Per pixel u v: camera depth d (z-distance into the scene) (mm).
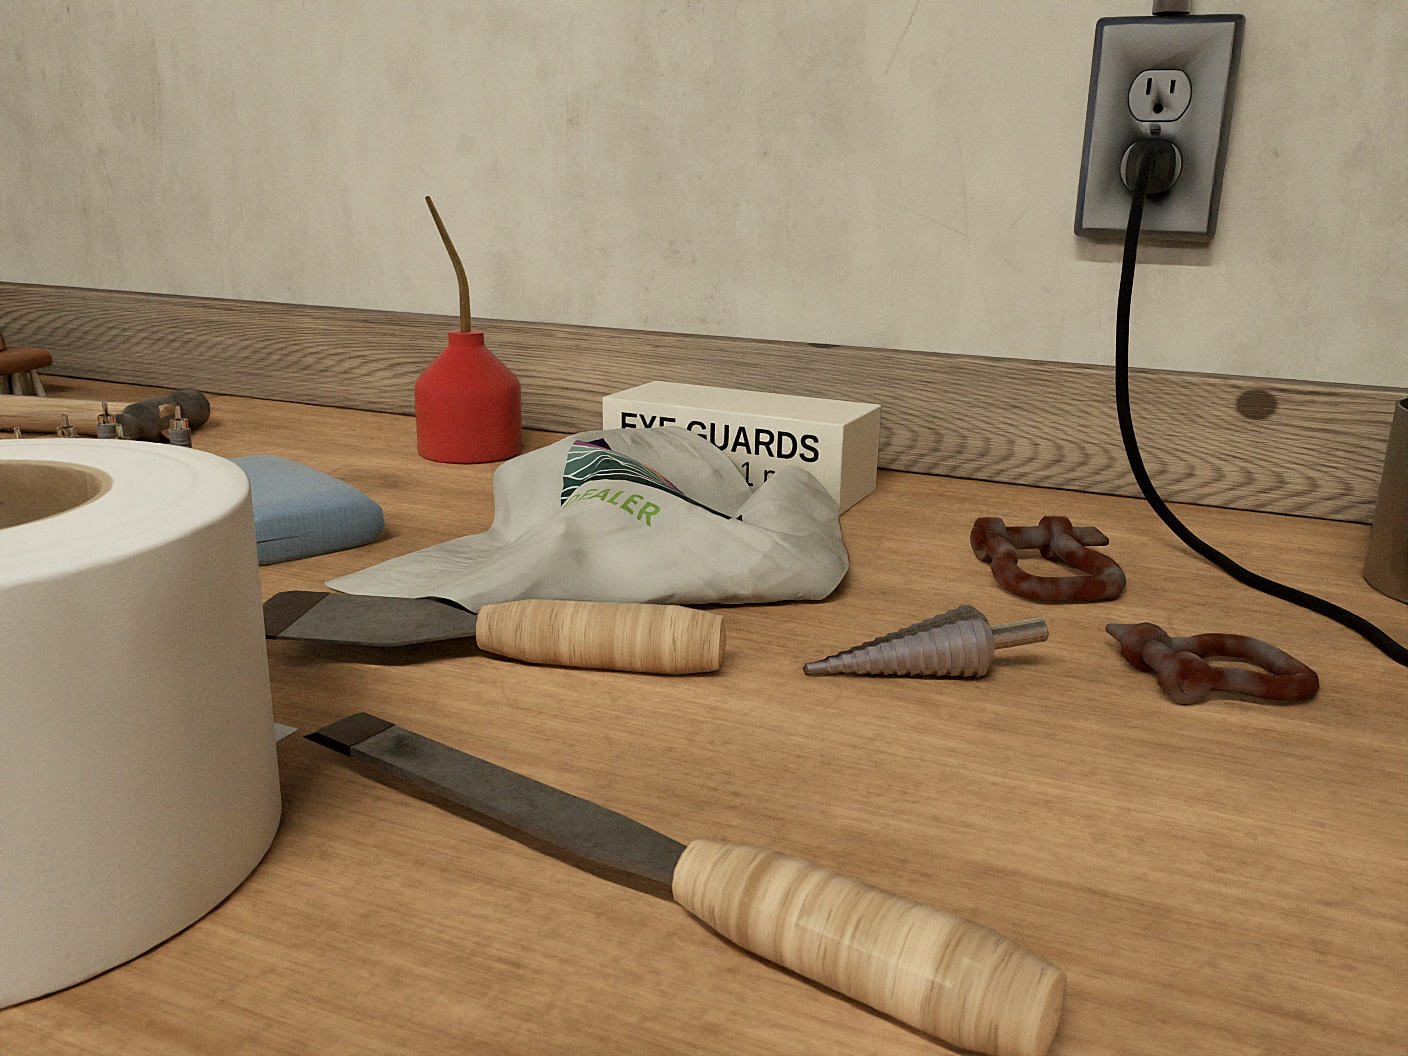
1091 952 306
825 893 286
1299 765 406
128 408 809
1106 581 551
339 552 605
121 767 282
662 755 404
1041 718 437
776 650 494
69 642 266
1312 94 664
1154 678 474
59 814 273
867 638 508
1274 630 527
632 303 857
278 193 949
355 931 308
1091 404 730
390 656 480
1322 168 671
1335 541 658
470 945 304
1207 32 656
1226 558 601
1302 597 554
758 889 292
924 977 265
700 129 803
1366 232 672
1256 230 692
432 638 464
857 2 743
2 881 268
